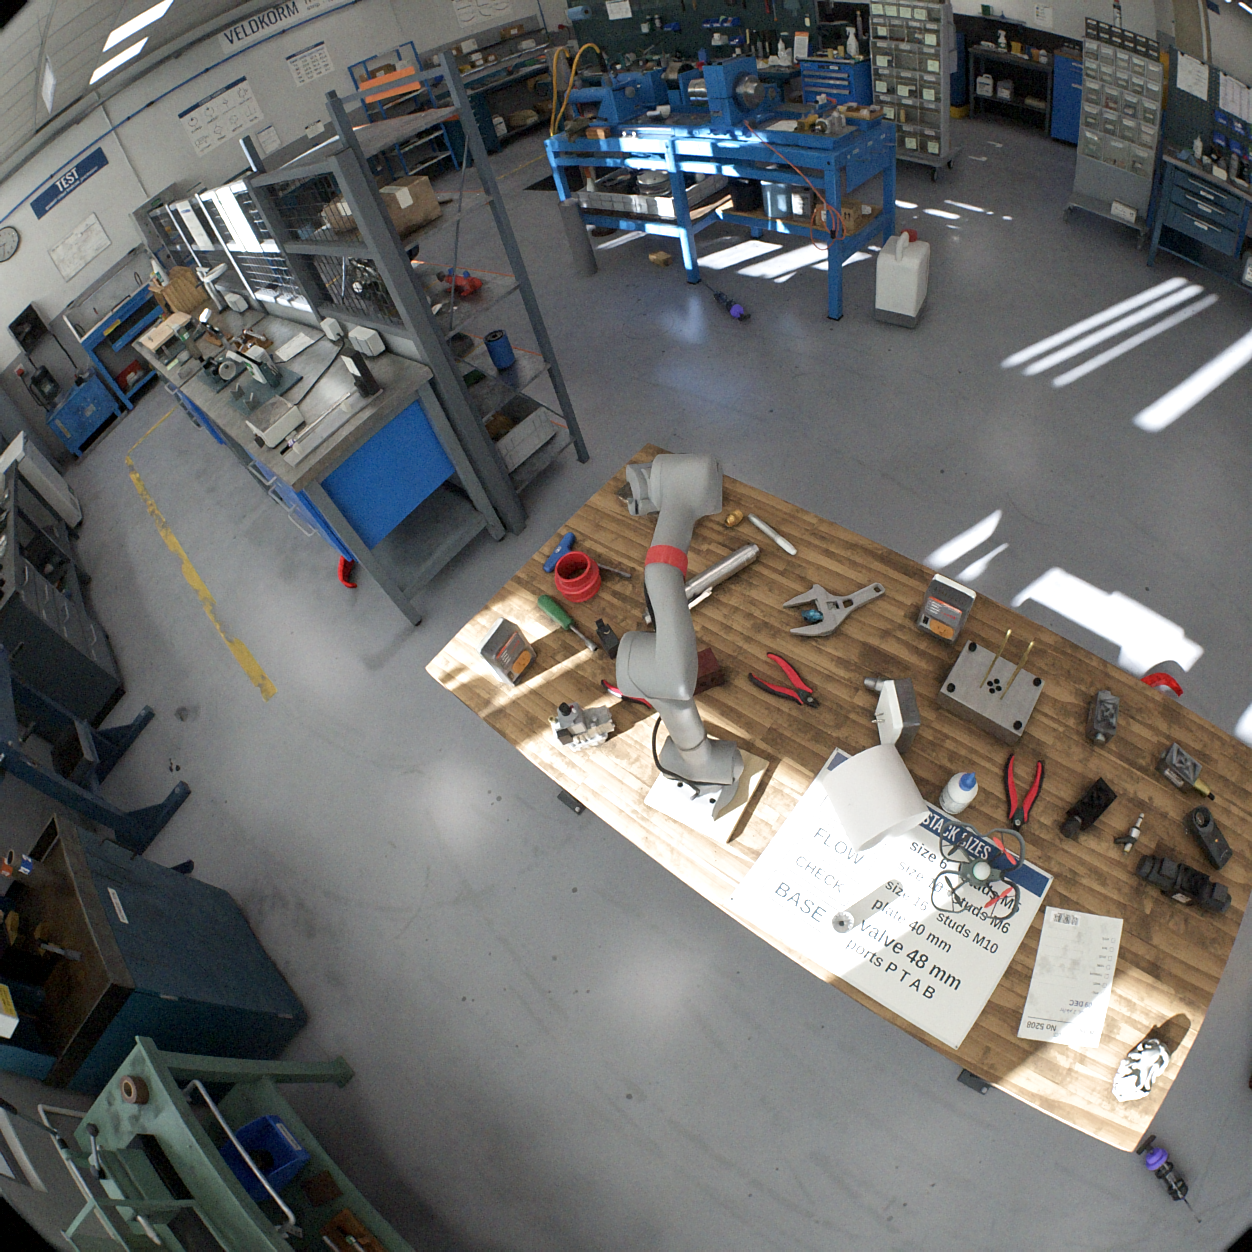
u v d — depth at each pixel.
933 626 1.094
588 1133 1.394
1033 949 0.779
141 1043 0.901
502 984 1.680
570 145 3.252
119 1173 0.594
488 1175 1.343
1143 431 2.349
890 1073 1.345
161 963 1.232
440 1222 1.254
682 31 4.534
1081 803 0.847
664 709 0.704
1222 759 0.835
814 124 2.558
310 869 1.985
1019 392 2.613
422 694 2.311
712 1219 1.195
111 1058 1.012
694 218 3.335
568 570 1.348
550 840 1.914
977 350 2.829
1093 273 3.132
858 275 3.385
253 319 2.754
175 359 2.815
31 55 0.984
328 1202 1.003
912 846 0.916
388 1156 1.391
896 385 2.768
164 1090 0.835
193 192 4.597
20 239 3.291
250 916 1.910
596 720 1.086
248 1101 1.171
